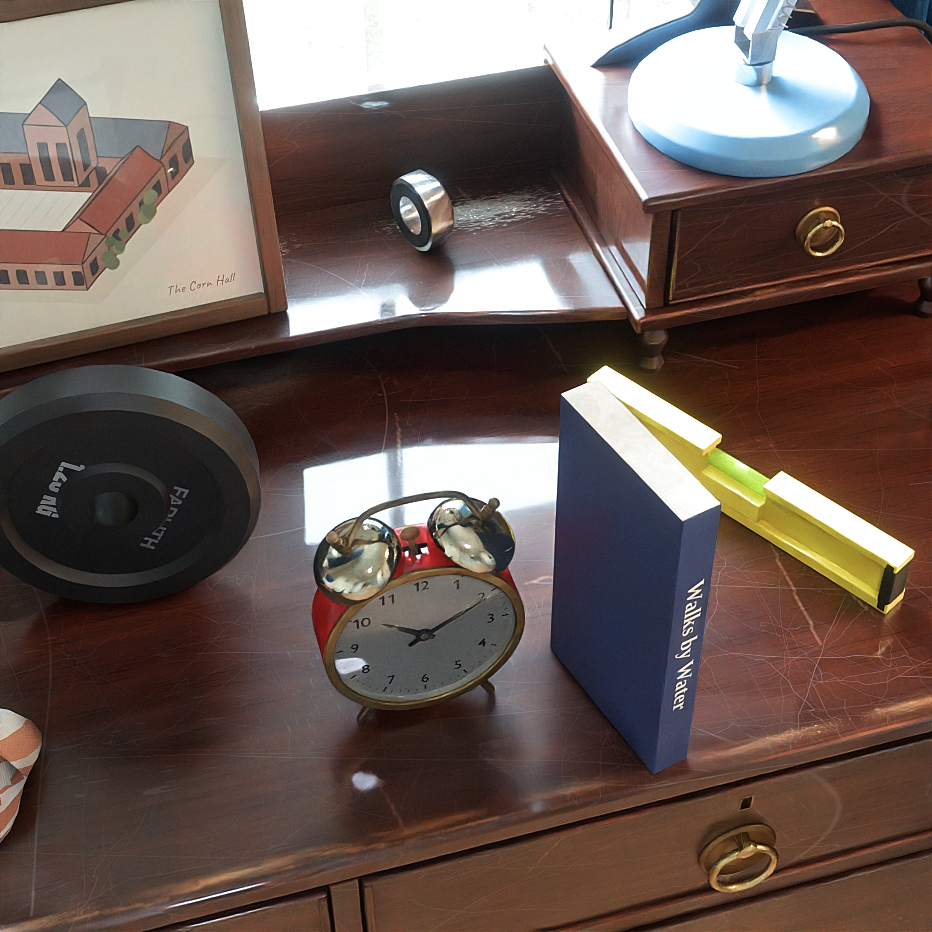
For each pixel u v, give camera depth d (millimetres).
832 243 1082
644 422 1045
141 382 880
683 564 776
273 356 1135
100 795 881
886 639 954
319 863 851
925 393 1104
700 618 814
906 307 1168
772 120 1017
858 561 968
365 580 826
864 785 973
